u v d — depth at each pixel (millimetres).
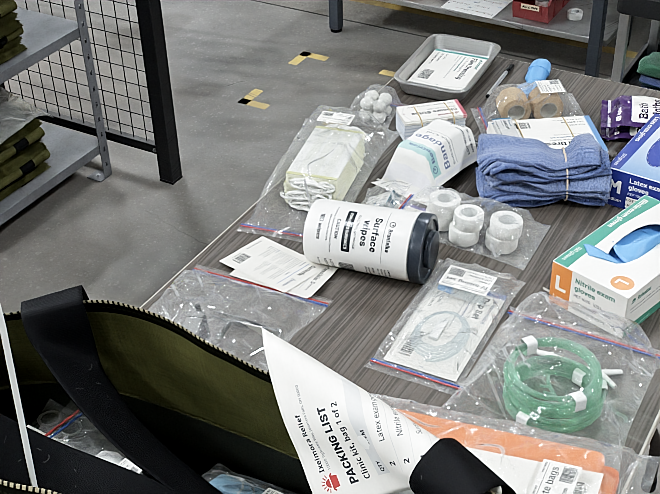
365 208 1704
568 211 1868
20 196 3095
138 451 873
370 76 3894
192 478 877
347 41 4128
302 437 820
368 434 790
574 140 1883
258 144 3530
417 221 1665
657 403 1490
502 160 1828
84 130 3439
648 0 3065
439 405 1498
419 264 1653
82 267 3018
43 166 3197
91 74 3215
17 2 4501
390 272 1684
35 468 847
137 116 3700
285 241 1817
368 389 1527
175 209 3238
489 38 4119
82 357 913
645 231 1714
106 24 4305
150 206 3254
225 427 953
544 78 2231
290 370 825
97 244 3104
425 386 1529
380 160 2017
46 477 844
